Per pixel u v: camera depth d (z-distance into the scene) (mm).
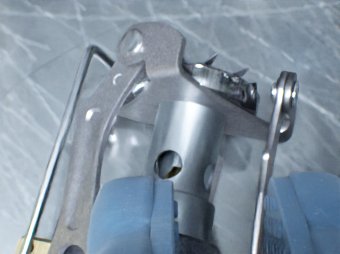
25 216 190
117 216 130
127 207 132
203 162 171
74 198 166
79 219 163
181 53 159
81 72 183
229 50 209
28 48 200
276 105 172
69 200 166
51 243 165
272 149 169
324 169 207
